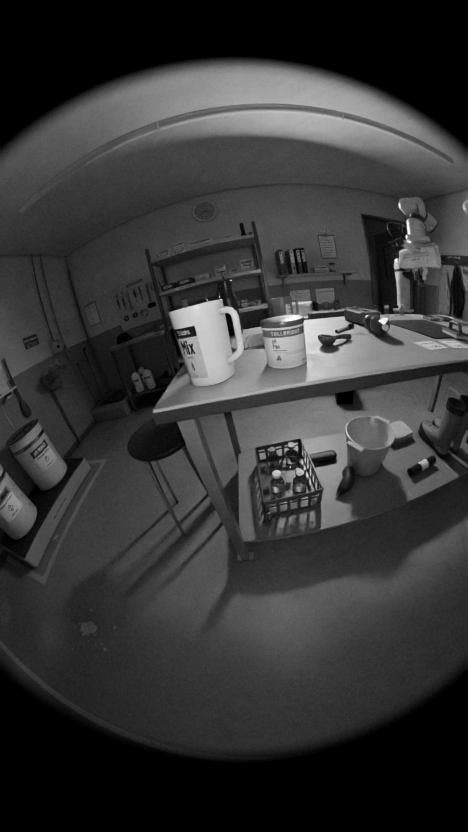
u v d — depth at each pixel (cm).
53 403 185.0
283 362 44.6
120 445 197.3
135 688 28.3
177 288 190.3
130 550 97.4
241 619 61.2
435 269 166.3
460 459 74.1
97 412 249.9
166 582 80.1
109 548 98.4
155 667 40.3
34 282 144.6
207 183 140.6
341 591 61.7
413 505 82.4
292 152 90.0
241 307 224.0
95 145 39.6
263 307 201.1
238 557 88.2
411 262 47.5
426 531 67.1
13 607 44.1
